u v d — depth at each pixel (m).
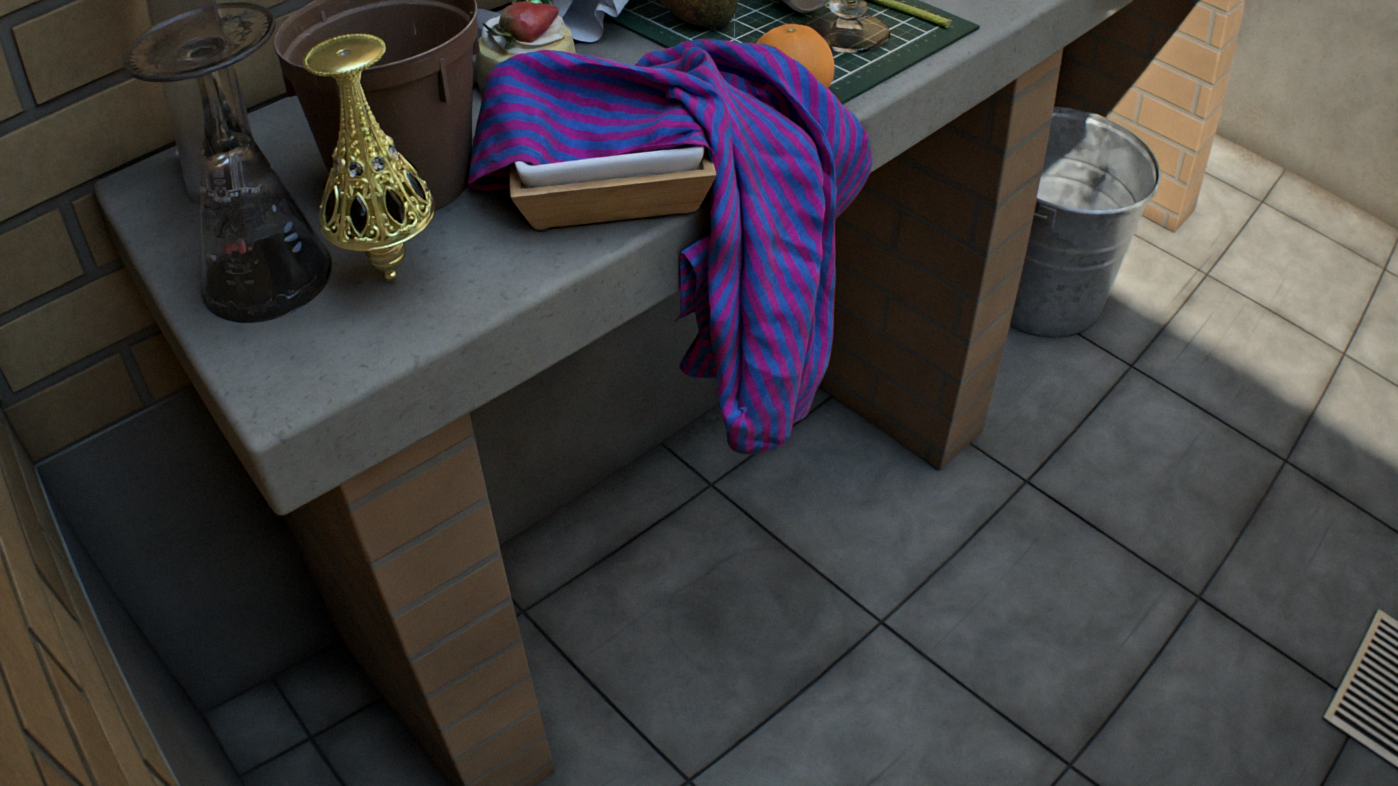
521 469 1.224
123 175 0.749
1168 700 0.951
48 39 0.680
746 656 1.101
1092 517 1.194
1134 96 1.619
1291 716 0.882
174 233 0.681
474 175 0.677
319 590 1.066
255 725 1.044
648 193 0.638
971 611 1.110
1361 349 1.343
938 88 0.797
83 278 0.776
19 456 0.734
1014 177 1.059
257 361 0.572
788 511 1.272
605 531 1.271
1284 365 1.350
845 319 1.341
